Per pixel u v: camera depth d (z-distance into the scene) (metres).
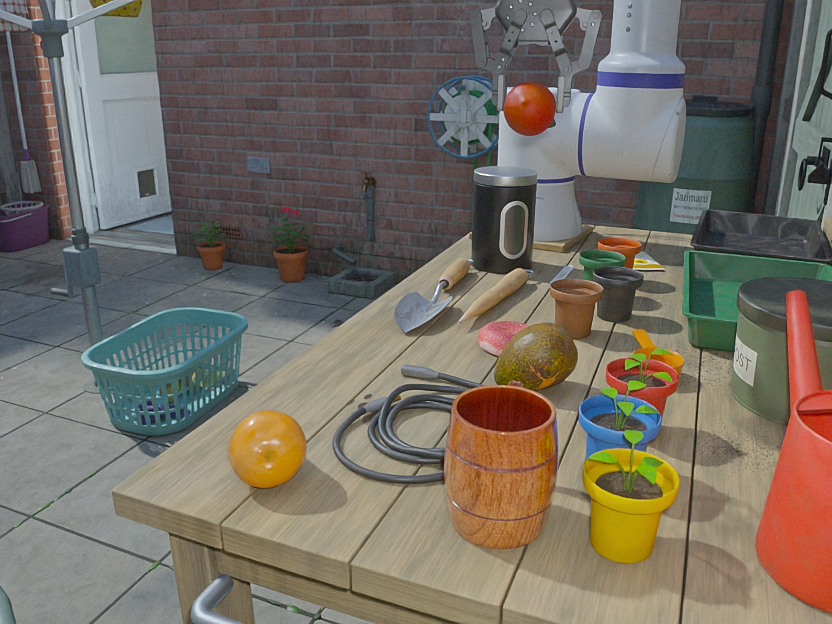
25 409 2.482
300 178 3.874
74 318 3.345
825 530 0.465
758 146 2.893
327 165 3.782
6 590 1.633
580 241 1.440
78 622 1.548
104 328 3.227
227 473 0.643
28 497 1.987
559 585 0.508
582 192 3.315
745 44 2.861
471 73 3.335
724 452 0.679
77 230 2.443
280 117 3.797
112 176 4.951
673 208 2.720
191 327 2.742
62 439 2.294
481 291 1.136
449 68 3.367
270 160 3.906
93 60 4.641
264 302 3.574
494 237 1.205
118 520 1.900
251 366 2.845
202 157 4.074
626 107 1.248
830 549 0.464
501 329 0.912
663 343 0.937
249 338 3.126
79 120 4.667
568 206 1.400
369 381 0.826
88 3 4.527
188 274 4.015
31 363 2.855
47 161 4.559
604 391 0.633
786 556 0.493
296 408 0.762
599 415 0.644
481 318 1.022
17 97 4.402
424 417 0.745
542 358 0.764
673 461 0.665
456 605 0.504
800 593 0.485
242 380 2.730
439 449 0.661
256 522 0.576
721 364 0.874
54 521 1.889
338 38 3.531
